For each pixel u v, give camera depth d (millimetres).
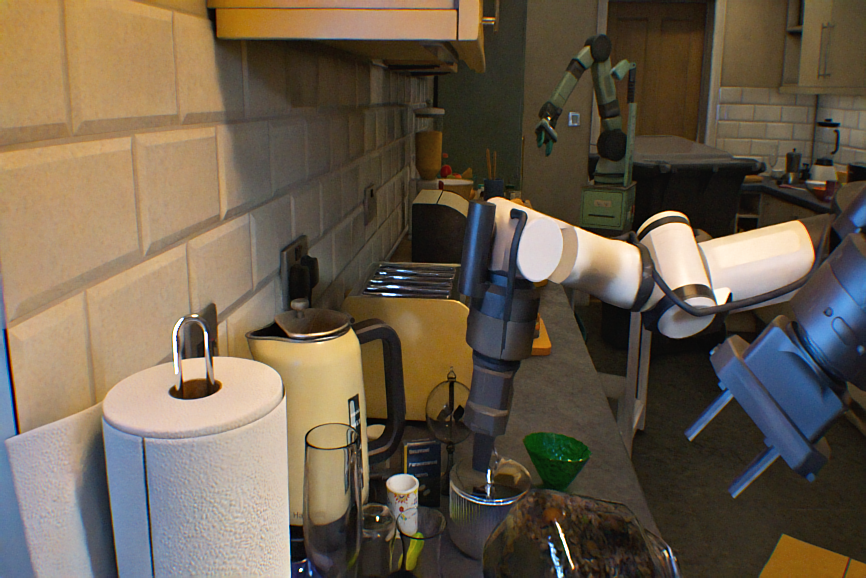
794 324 593
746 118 5256
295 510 866
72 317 581
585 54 3038
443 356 1188
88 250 603
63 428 524
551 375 1455
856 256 530
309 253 1360
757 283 918
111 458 504
